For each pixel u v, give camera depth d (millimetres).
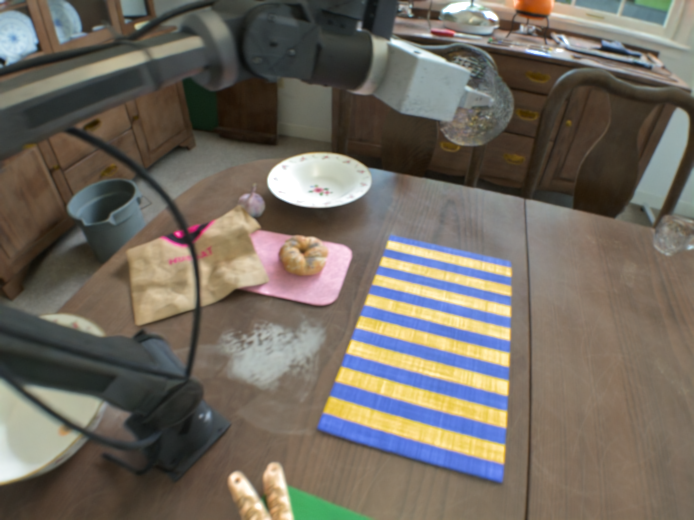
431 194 888
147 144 2206
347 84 352
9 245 1510
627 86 862
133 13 2313
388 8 330
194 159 2526
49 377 269
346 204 850
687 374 540
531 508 413
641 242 783
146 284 652
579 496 419
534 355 572
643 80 1480
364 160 2546
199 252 711
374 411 503
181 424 409
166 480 429
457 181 2386
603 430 481
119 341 356
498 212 844
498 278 689
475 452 462
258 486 431
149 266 678
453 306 639
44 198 1635
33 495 397
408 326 608
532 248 757
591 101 1633
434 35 1702
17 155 1461
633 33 1708
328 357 566
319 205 778
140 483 423
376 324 609
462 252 739
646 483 424
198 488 425
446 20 1763
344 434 479
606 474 437
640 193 2243
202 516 402
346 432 481
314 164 916
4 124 182
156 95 2166
